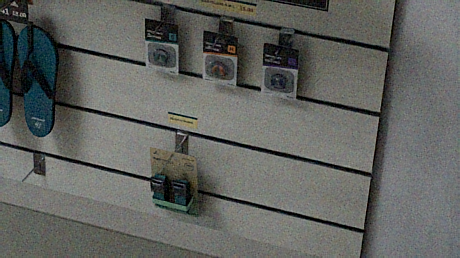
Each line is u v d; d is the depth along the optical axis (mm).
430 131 2355
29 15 2526
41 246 661
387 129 2387
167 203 2573
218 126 2505
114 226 638
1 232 666
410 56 2284
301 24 2310
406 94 2330
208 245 628
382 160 2429
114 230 636
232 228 2637
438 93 2305
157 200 2578
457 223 2446
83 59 2537
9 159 2762
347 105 2368
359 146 2409
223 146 2528
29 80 2533
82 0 2459
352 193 2476
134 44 2471
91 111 2609
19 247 667
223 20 2363
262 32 2349
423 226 2479
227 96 2458
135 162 2635
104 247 645
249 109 2456
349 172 2450
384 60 2288
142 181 2657
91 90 2573
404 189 2447
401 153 2405
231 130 2499
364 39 2279
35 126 2585
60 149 2691
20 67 2525
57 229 650
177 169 2543
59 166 2719
